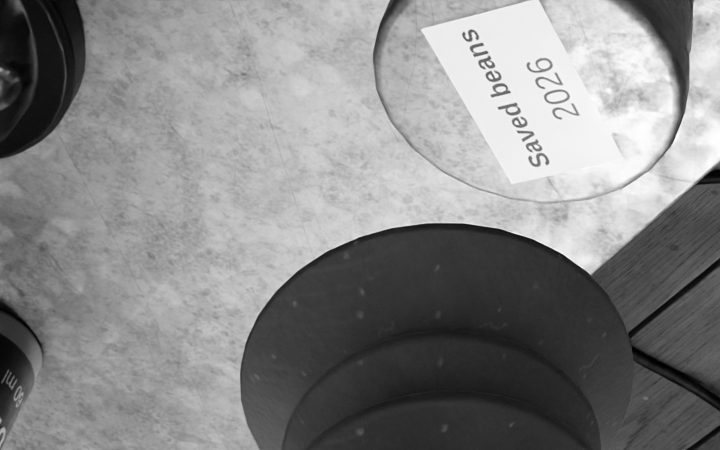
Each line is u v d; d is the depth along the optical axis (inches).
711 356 71.45
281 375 4.52
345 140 19.89
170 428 23.66
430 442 4.04
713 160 19.12
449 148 17.92
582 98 17.15
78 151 20.74
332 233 20.84
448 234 4.42
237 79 19.61
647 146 17.44
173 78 19.77
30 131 19.99
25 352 22.68
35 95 19.63
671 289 69.52
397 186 20.18
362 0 18.61
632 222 19.89
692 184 19.40
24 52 19.13
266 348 4.53
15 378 22.40
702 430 74.28
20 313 22.74
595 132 17.38
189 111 20.03
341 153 20.02
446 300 4.39
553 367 4.32
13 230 21.79
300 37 19.07
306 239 20.98
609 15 16.54
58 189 21.20
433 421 4.04
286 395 4.53
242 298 21.82
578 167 17.71
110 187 21.02
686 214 66.95
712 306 69.70
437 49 17.09
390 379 4.23
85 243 21.70
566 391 4.34
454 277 4.41
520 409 4.07
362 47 19.01
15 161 21.03
